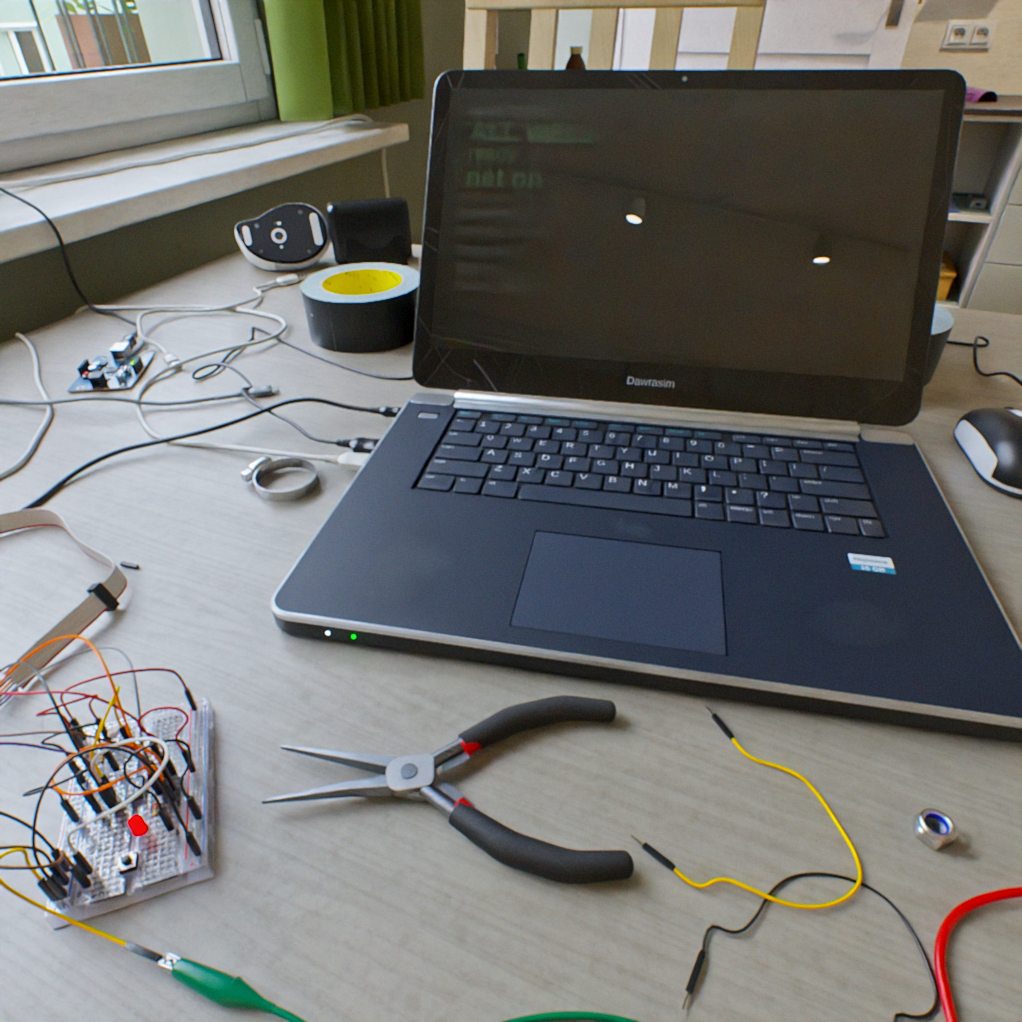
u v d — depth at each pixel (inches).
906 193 18.69
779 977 9.27
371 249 33.98
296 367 25.05
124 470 19.61
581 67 70.57
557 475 17.89
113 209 31.29
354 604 14.13
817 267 19.20
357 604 14.13
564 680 13.35
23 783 11.73
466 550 15.48
